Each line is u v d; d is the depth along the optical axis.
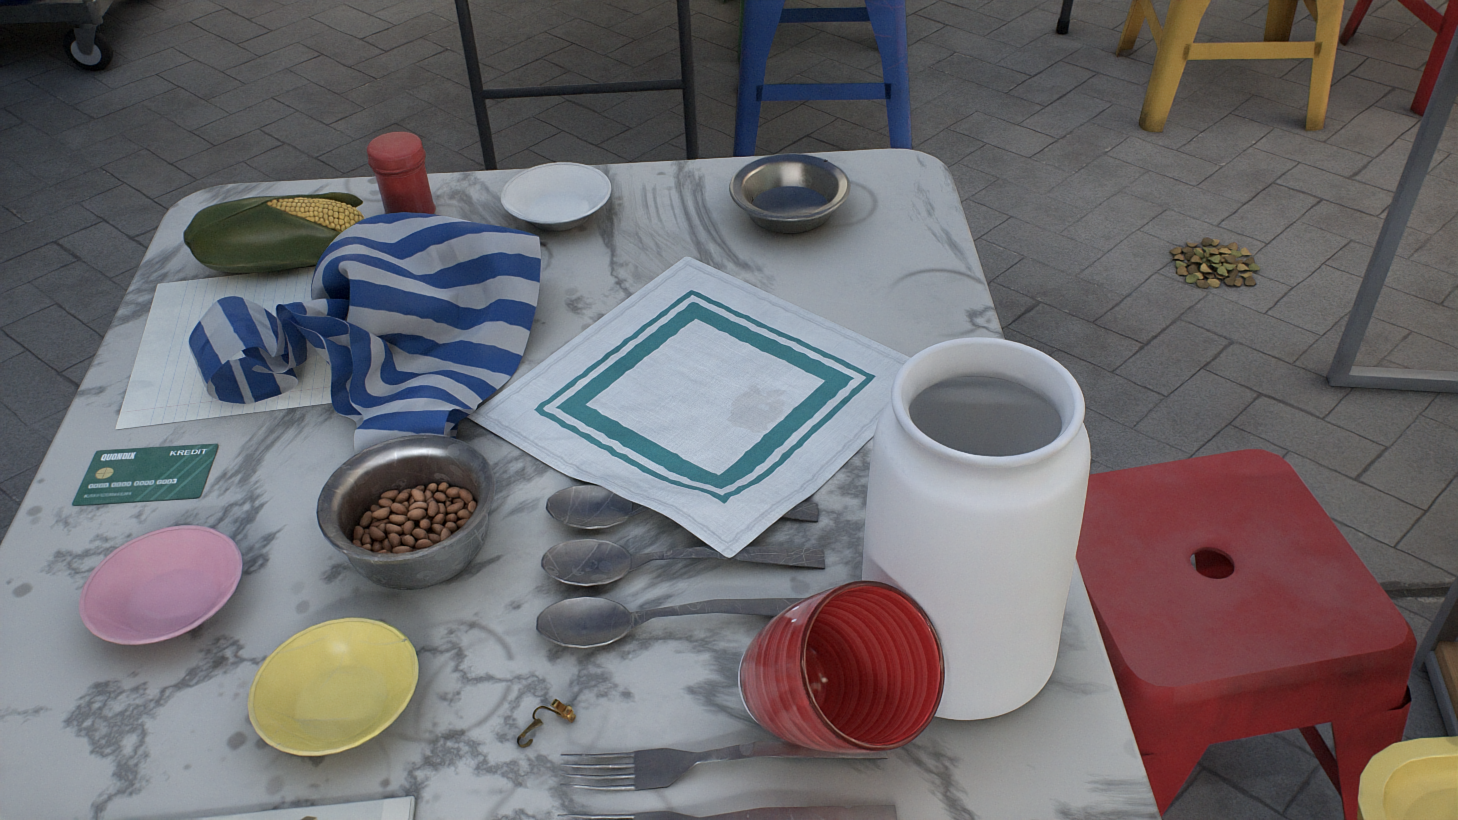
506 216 1.131
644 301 1.032
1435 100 1.728
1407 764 0.708
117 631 0.786
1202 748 1.152
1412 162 1.790
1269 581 1.190
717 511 0.842
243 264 1.050
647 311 1.022
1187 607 1.171
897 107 2.493
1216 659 1.128
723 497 0.852
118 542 0.860
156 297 1.058
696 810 0.700
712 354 0.980
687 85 2.346
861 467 0.888
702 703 0.750
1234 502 1.263
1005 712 0.727
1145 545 1.226
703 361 0.974
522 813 0.702
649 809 0.701
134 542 0.831
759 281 1.049
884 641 0.706
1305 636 1.143
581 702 0.754
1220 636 1.146
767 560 0.818
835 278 1.049
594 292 1.046
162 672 0.781
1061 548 0.653
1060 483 0.626
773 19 2.400
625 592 0.814
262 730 0.721
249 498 0.886
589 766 0.717
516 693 0.760
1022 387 0.690
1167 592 1.184
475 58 2.299
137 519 0.875
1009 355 0.669
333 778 0.723
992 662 0.693
